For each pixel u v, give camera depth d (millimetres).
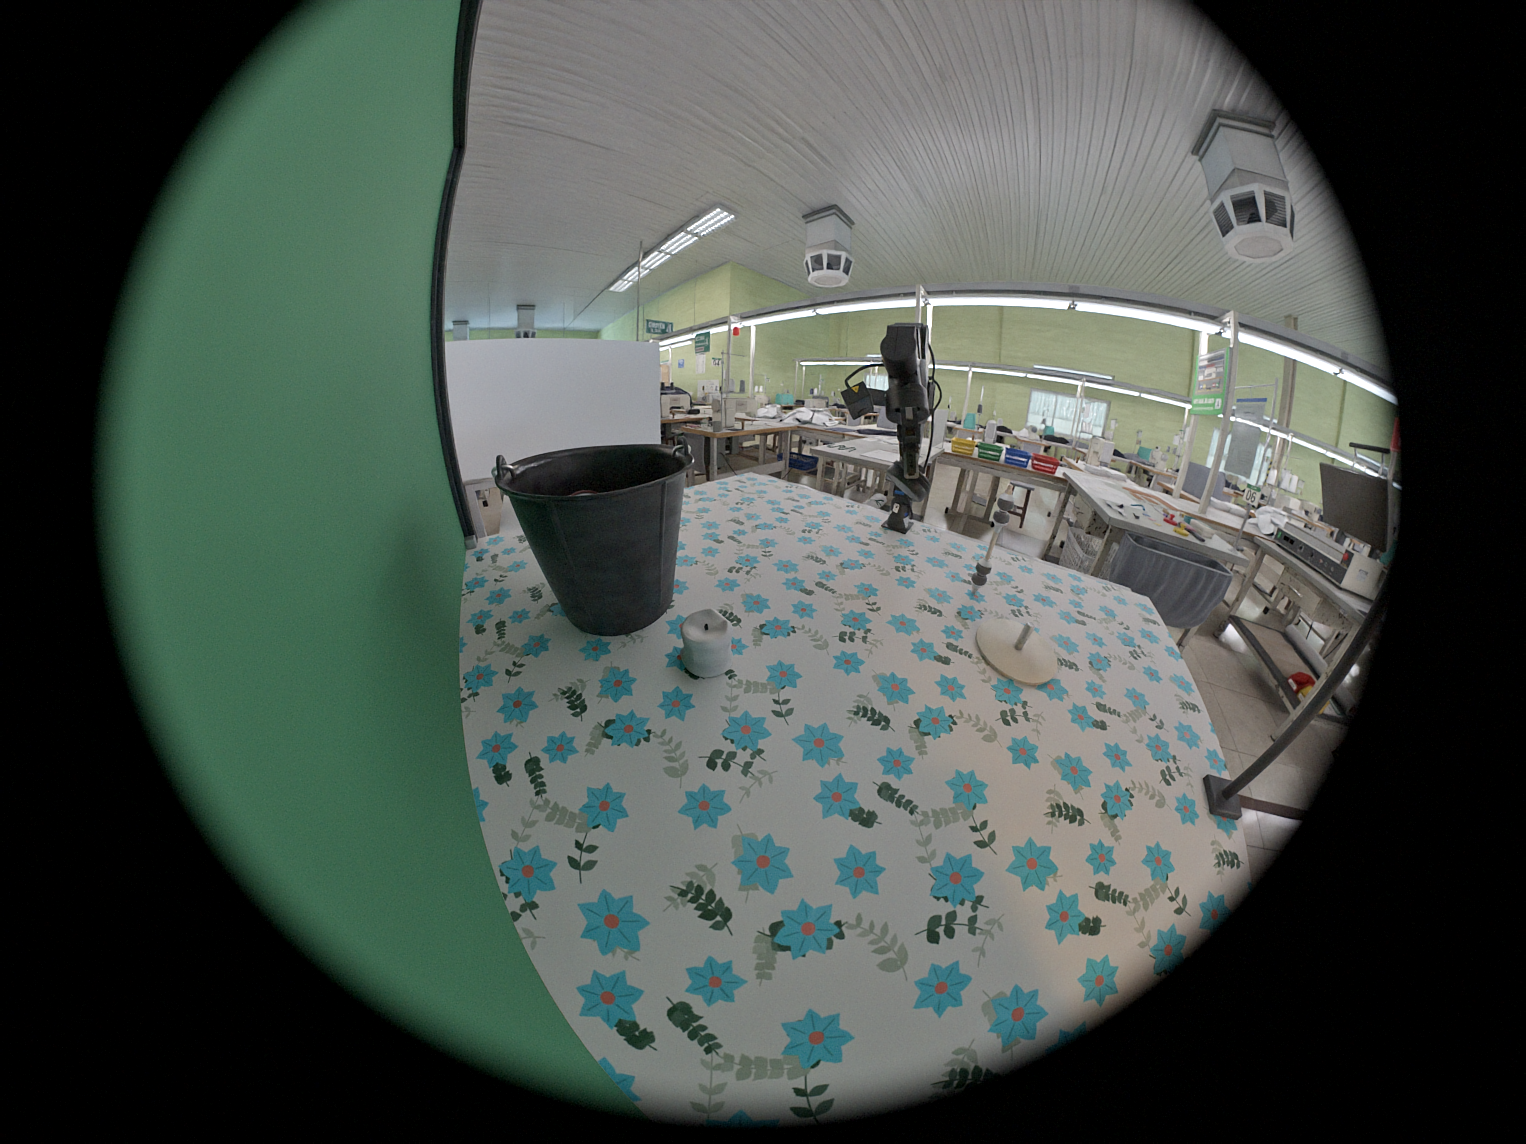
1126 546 576
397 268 218
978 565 489
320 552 91
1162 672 183
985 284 1709
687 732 273
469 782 150
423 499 342
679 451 511
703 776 224
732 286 7113
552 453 487
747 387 8418
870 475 4038
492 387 1044
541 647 360
